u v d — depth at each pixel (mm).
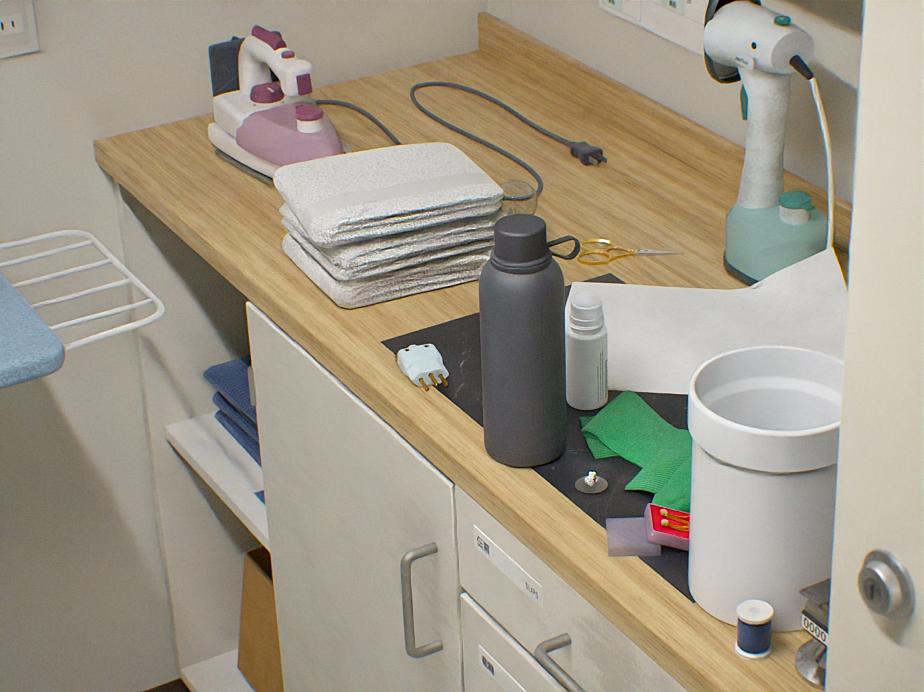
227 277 2172
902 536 1125
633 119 2402
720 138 2264
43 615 2712
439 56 2677
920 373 1073
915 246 1049
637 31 2388
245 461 2570
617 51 2437
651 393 1870
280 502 2217
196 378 2650
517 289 1683
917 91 1015
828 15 2071
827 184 2148
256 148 2308
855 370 1122
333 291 2028
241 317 2647
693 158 2313
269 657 2682
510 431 1746
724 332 1969
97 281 2554
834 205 2108
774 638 1539
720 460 1494
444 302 2048
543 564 1692
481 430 1824
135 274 2543
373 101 2537
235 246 2181
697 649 1531
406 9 2624
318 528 2135
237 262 2146
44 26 2385
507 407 1736
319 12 2562
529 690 1783
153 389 2623
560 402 1749
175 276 2573
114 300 2577
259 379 2170
